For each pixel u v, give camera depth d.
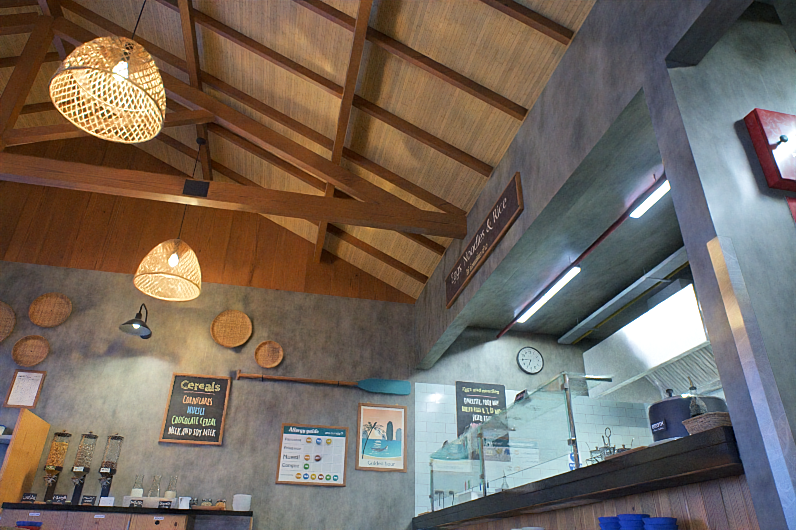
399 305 6.220
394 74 3.944
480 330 6.290
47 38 4.686
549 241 4.630
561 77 3.216
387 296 6.226
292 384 5.564
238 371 5.448
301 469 5.209
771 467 1.577
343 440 5.410
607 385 5.344
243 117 4.718
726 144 2.117
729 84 2.299
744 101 2.266
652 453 2.035
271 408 5.414
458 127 4.060
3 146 4.201
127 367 5.307
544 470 5.703
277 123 4.959
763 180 2.066
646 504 2.324
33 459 4.670
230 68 4.669
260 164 5.588
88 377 5.193
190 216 6.180
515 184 3.635
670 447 1.946
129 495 4.826
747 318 1.744
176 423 5.163
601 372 5.469
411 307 6.240
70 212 5.904
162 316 5.602
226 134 5.344
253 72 4.581
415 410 5.707
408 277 6.010
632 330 5.058
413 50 3.698
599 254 4.806
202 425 5.203
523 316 5.863
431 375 5.919
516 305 5.768
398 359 5.923
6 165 4.051
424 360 5.675
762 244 1.911
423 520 4.848
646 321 4.876
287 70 4.268
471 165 4.181
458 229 4.642
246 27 4.227
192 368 5.430
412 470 5.426
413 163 4.574
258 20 4.118
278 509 5.021
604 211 4.229
